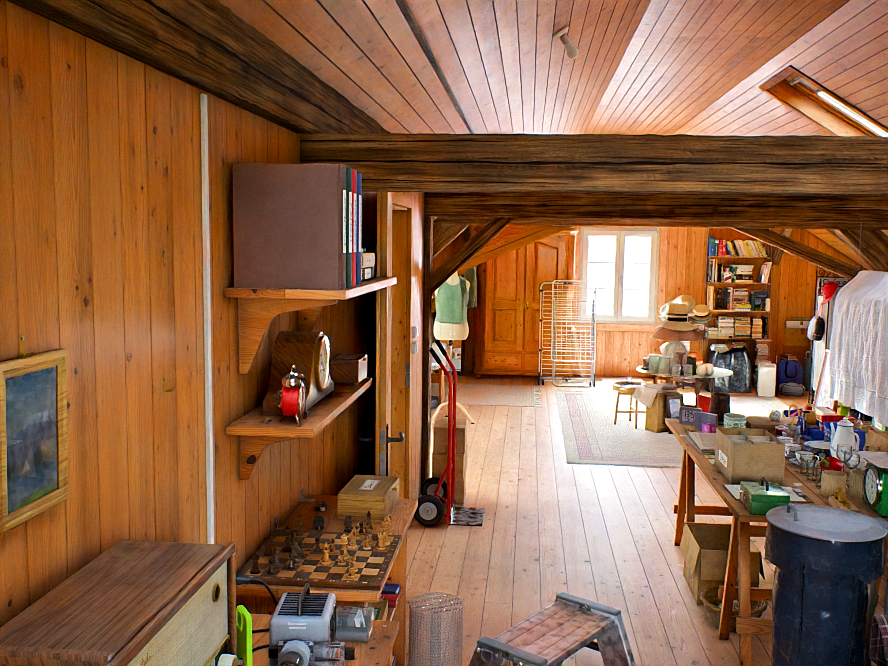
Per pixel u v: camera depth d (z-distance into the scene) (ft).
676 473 22.818
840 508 10.871
